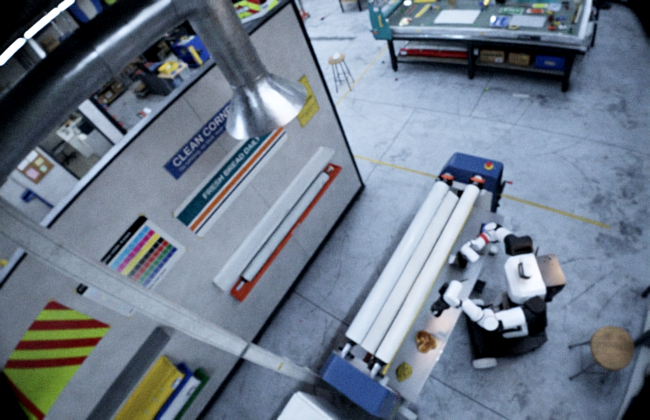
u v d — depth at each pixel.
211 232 2.613
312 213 3.626
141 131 1.934
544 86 4.387
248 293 2.965
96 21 0.964
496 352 2.581
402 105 5.149
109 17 0.979
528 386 2.473
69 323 1.895
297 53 2.730
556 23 3.738
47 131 0.951
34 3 2.911
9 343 1.595
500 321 1.691
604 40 4.546
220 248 2.739
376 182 4.364
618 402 2.106
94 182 1.807
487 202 2.519
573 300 2.728
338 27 7.749
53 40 8.523
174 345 2.649
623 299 2.556
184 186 2.297
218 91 2.272
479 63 4.789
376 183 4.353
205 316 2.836
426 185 4.059
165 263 2.359
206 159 2.371
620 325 2.449
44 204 5.862
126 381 2.288
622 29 4.565
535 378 2.488
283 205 3.105
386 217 3.972
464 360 2.776
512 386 2.518
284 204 3.108
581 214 3.157
